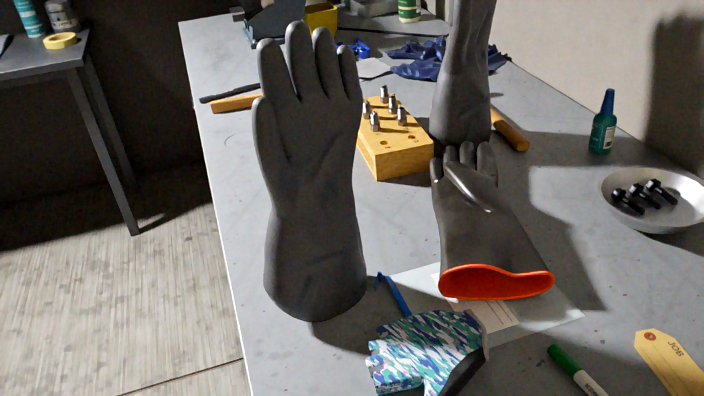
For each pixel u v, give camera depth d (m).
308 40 0.538
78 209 2.647
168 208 2.588
